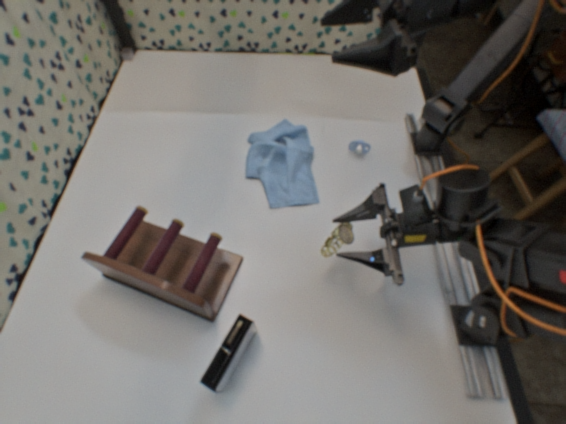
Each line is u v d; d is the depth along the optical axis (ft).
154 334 1.849
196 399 1.683
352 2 1.381
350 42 3.086
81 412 1.656
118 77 3.019
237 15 2.921
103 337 1.842
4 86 1.863
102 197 2.332
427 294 1.960
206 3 2.814
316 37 3.075
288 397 1.686
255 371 1.749
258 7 2.831
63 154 2.397
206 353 1.796
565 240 1.151
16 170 1.972
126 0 2.822
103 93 2.857
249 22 2.969
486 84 1.981
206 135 2.637
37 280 2.016
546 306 1.276
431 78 7.027
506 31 1.821
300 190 2.327
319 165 2.473
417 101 2.832
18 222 2.001
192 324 1.876
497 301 1.411
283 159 2.422
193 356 1.789
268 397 1.686
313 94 2.885
